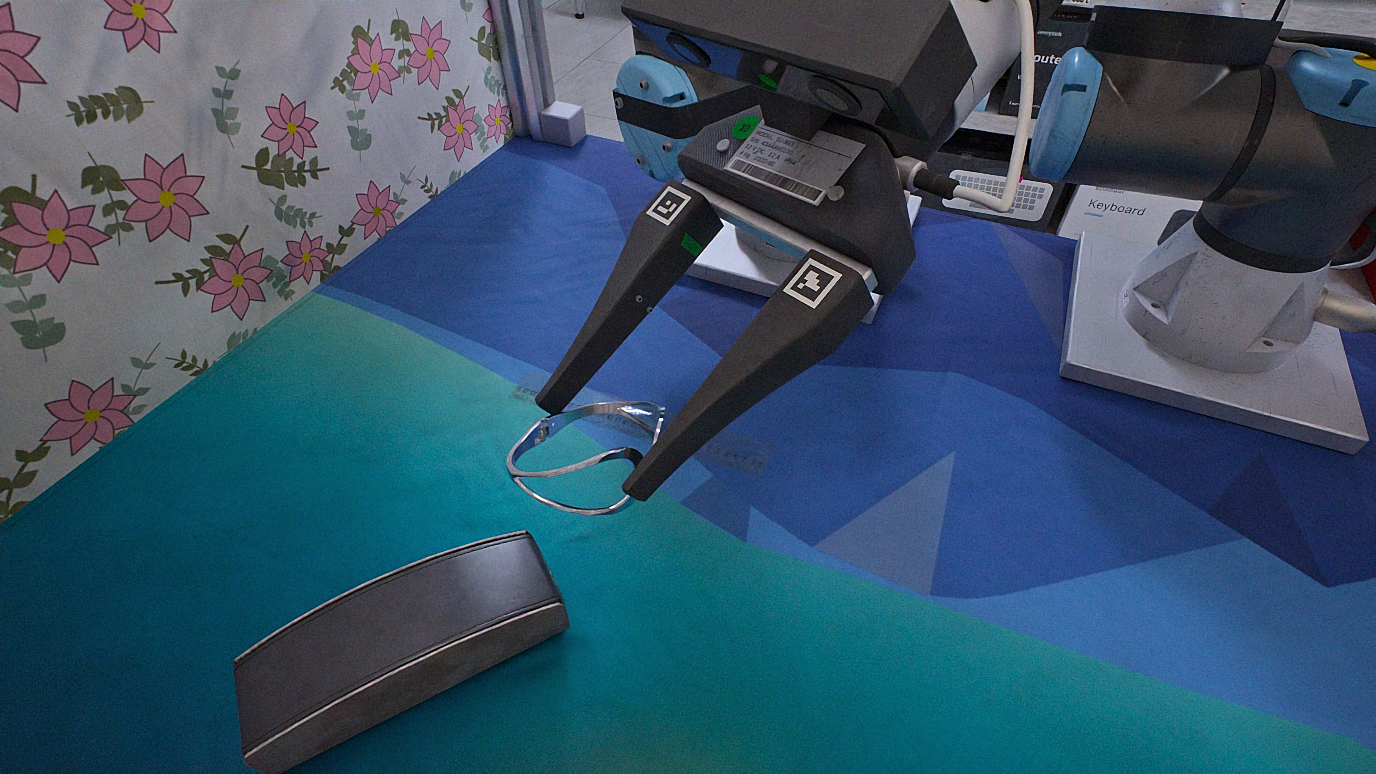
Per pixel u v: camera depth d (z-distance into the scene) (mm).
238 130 543
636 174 791
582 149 833
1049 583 439
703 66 253
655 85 474
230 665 407
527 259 681
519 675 402
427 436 526
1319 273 501
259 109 554
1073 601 431
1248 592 434
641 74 482
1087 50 480
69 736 381
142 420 539
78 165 455
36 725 386
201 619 427
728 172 267
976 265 668
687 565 449
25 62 416
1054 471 499
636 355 585
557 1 3369
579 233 711
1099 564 448
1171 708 387
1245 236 495
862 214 232
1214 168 464
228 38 517
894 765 368
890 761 369
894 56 181
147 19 467
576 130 833
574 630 420
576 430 529
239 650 413
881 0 187
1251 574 443
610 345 288
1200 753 371
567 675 401
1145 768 366
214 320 571
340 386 563
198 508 483
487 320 618
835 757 371
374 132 662
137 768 370
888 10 185
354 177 656
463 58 739
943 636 416
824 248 250
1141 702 389
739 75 242
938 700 390
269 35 544
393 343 598
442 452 515
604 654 410
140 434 530
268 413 543
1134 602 430
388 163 688
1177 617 423
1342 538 460
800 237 257
